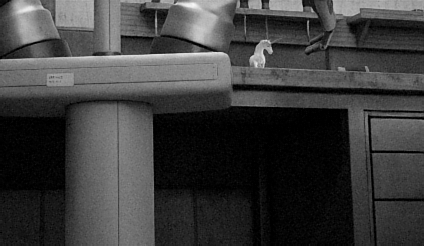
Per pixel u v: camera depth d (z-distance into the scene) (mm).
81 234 2291
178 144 3602
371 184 3086
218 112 3391
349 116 3093
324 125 3328
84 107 2342
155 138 3579
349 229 3049
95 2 2420
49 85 2298
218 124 3623
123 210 2296
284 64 3796
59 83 2298
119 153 2318
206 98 2360
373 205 3081
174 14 2434
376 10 3826
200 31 2404
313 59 3839
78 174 2321
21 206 3384
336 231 3224
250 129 3659
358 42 3874
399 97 3162
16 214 3374
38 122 3414
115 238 2280
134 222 2303
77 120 2346
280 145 3589
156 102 2388
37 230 3387
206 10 2417
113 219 2287
